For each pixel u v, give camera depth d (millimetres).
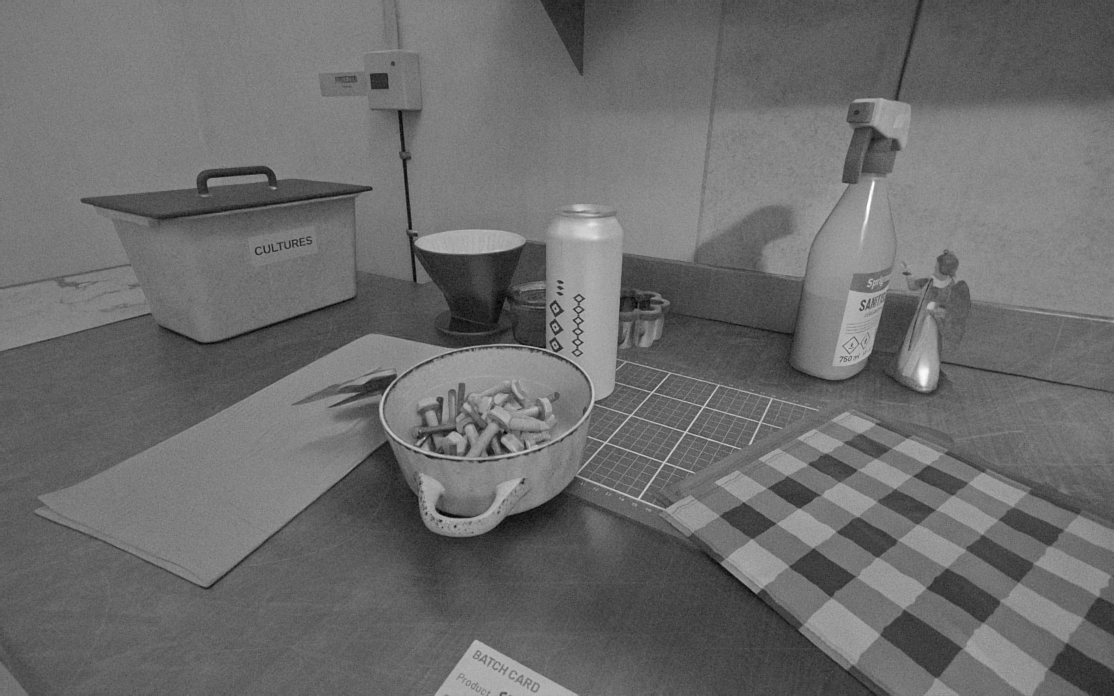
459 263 598
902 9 562
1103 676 256
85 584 305
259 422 458
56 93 1040
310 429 448
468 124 880
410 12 868
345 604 291
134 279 965
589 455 415
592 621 282
